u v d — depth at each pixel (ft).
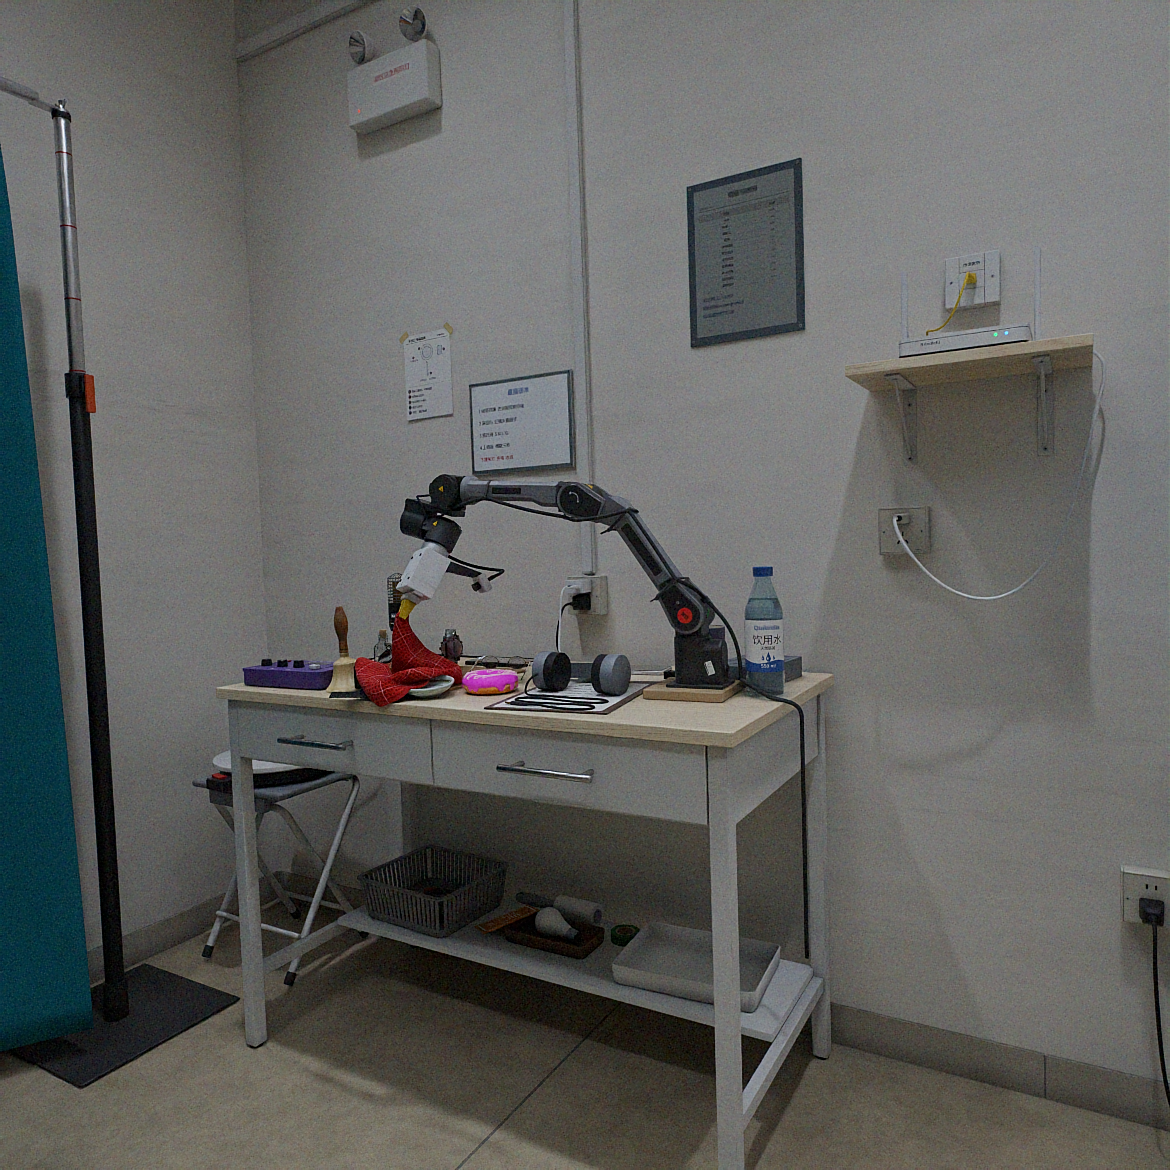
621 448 6.189
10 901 5.595
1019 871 5.036
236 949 7.262
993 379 4.950
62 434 6.595
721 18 5.630
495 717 4.529
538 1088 5.270
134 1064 5.660
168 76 7.369
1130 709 4.708
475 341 6.785
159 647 7.279
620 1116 4.988
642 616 6.184
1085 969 4.893
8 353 5.590
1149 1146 4.606
